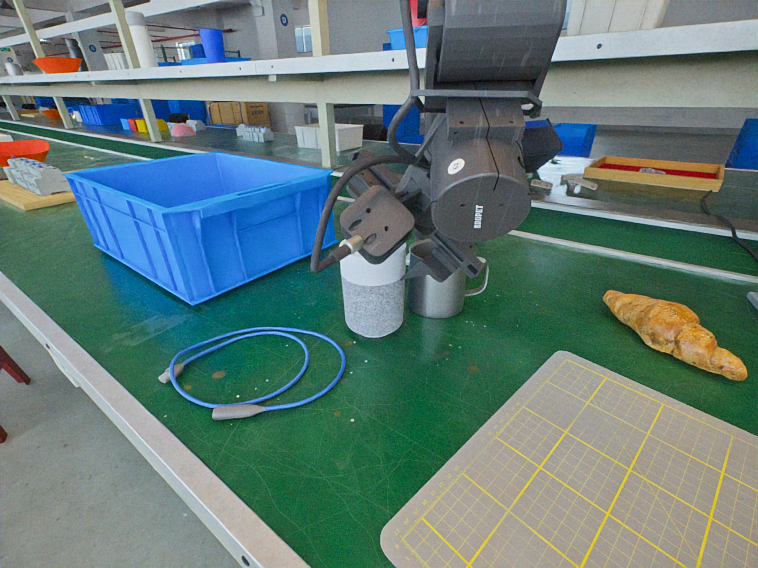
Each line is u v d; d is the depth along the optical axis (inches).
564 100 32.83
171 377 14.91
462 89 9.45
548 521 10.30
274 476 11.71
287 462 12.13
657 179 42.60
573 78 31.83
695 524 10.22
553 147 47.31
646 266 24.44
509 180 8.29
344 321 19.30
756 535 9.98
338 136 67.68
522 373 15.65
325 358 16.71
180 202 32.02
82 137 93.09
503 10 7.57
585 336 17.86
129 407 14.27
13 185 44.55
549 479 11.38
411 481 11.48
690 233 29.48
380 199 11.08
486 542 9.85
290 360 16.62
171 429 13.39
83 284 23.43
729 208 34.85
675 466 11.72
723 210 34.37
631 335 17.88
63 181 40.91
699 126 298.37
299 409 14.10
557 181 45.53
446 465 11.83
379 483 11.44
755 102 26.31
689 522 10.26
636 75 29.38
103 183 27.33
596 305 20.31
